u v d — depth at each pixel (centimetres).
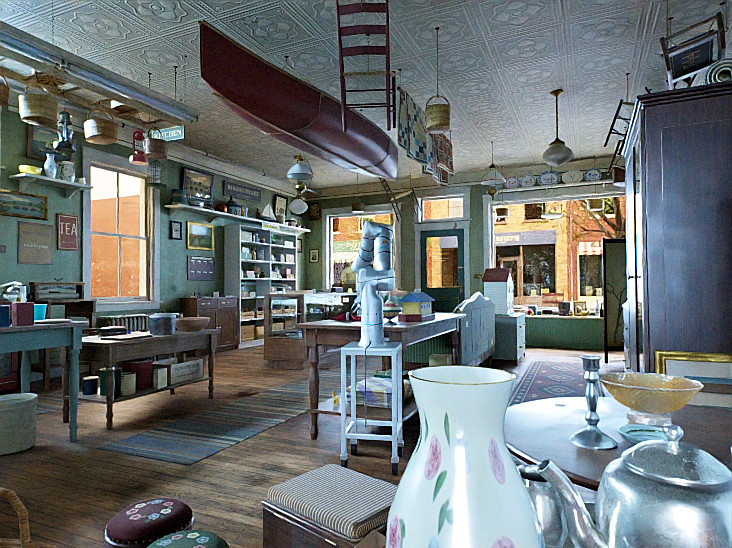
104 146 609.3
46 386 483.5
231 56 356.2
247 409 391.9
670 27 382.3
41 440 320.1
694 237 239.2
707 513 35.6
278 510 141.2
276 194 929.1
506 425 101.3
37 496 234.2
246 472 259.9
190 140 682.5
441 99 538.2
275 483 244.9
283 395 441.4
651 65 462.6
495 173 680.2
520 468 51.0
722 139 235.4
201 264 753.7
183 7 361.6
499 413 26.3
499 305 619.6
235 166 817.4
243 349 777.8
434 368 31.0
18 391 474.8
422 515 25.4
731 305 232.5
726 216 234.1
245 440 314.0
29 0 354.7
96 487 243.3
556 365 600.6
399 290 878.9
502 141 695.5
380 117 593.4
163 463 274.8
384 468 263.9
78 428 346.1
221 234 798.4
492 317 576.6
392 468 252.2
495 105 557.6
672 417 107.6
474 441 25.9
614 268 623.2
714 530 35.2
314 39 407.3
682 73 374.8
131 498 229.9
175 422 356.3
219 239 793.9
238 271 788.3
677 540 35.7
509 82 495.6
